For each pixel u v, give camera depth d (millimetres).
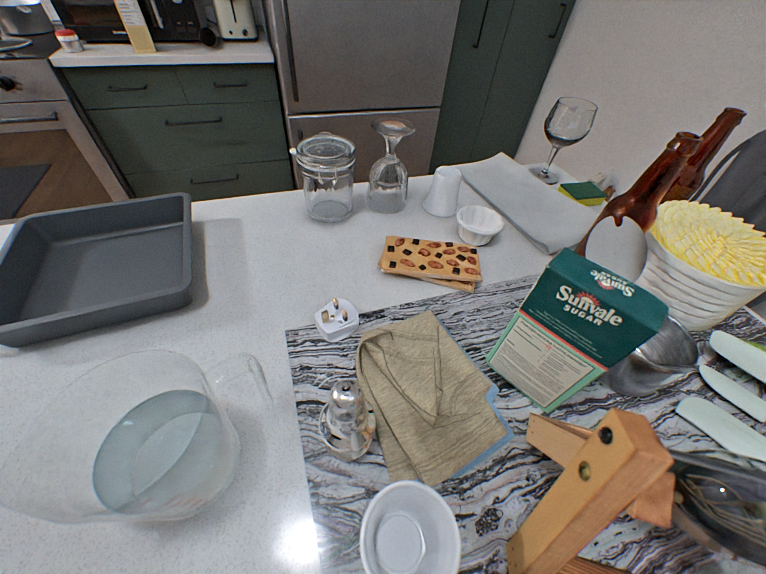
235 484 289
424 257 486
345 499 287
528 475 310
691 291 406
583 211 586
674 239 409
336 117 1469
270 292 445
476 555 266
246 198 594
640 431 170
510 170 720
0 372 342
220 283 450
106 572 243
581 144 1678
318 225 554
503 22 1512
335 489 292
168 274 451
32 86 1121
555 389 322
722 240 412
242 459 303
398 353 358
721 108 1126
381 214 589
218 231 525
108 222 487
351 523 275
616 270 388
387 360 347
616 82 1449
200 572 248
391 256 483
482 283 486
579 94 1632
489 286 481
